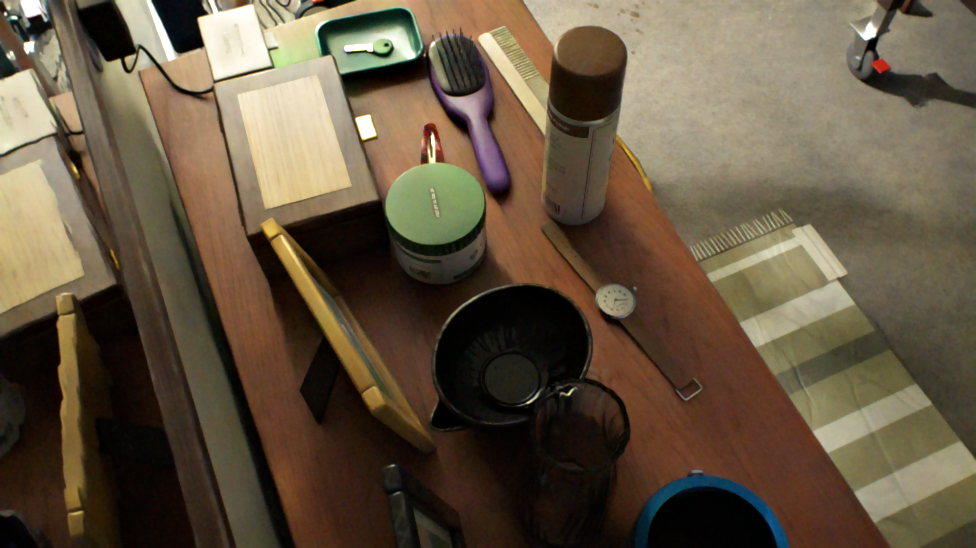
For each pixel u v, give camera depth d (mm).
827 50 2157
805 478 754
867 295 1811
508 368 798
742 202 1935
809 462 761
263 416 793
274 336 834
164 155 1131
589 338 745
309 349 826
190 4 1417
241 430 842
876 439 1650
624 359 814
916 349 1748
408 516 578
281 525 857
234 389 906
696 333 826
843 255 1861
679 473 759
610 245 877
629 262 867
